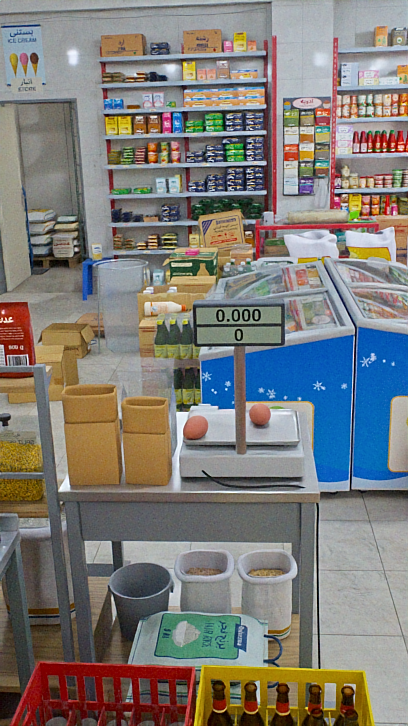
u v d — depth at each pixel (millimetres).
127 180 7956
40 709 1764
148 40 7509
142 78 7362
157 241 7967
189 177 7876
